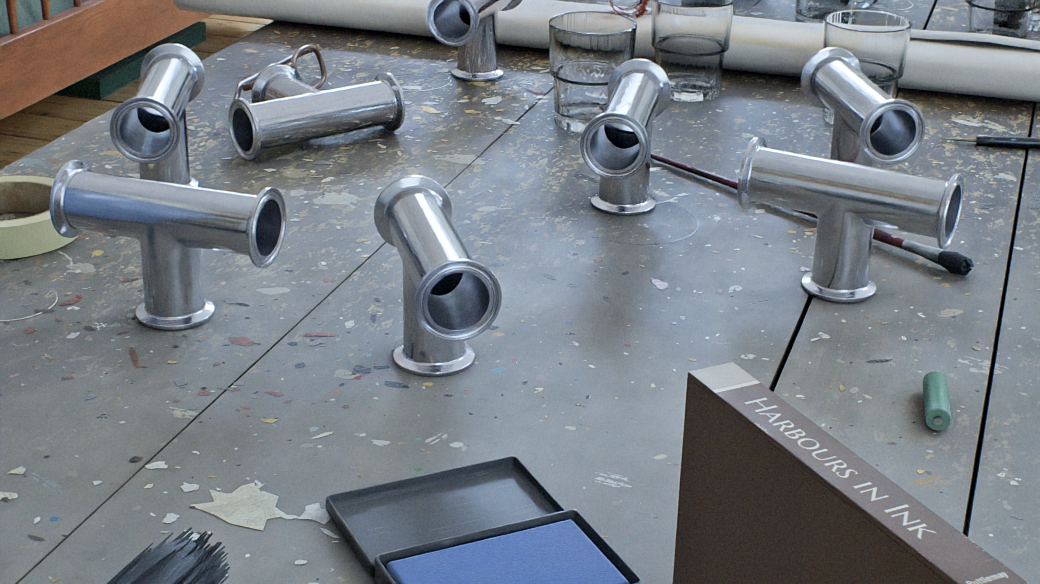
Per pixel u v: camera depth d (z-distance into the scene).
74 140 1.379
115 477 0.886
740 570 0.708
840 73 1.299
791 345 1.067
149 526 0.842
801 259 1.178
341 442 0.925
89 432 0.929
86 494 0.869
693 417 0.722
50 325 1.055
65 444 0.917
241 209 1.012
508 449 0.921
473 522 0.845
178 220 1.022
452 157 1.360
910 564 0.598
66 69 3.314
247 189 1.283
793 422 0.680
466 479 0.884
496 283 0.933
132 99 1.178
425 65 1.600
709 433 0.712
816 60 1.334
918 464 0.916
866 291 1.118
